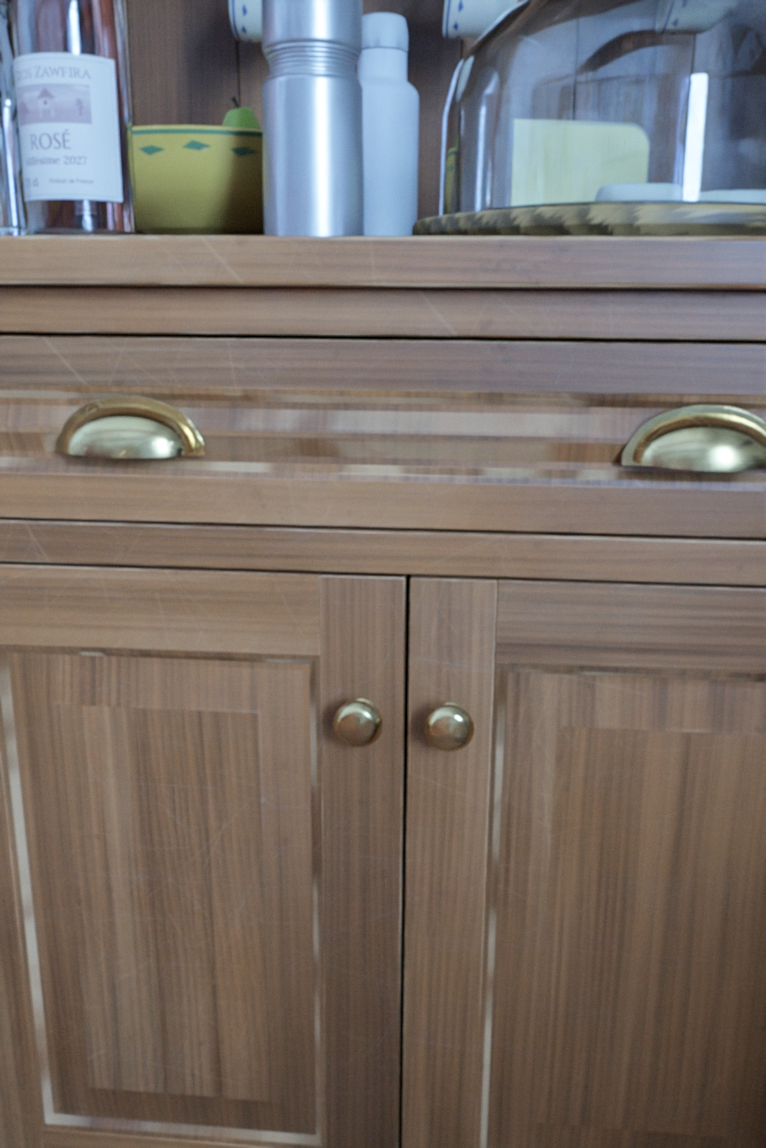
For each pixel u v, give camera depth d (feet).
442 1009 2.556
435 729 2.237
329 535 2.242
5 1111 2.782
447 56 3.464
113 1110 2.775
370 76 3.156
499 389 2.124
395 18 3.120
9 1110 2.779
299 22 2.203
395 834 2.434
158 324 2.151
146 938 2.588
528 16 3.407
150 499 2.263
